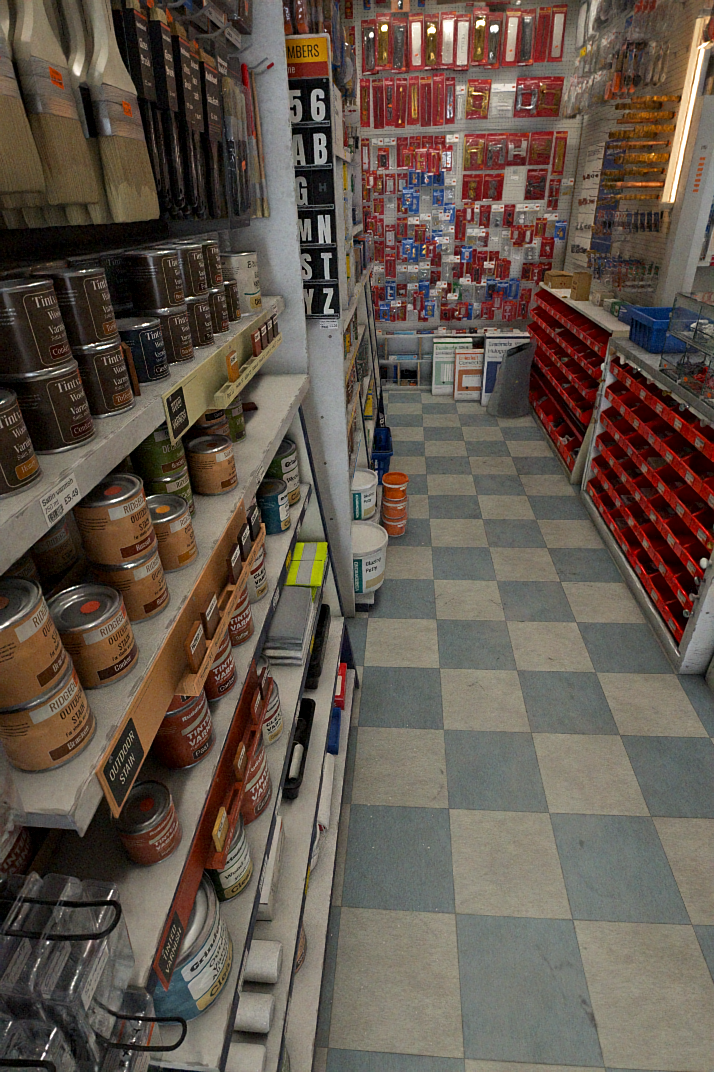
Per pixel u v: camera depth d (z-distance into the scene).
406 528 3.148
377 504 3.254
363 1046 1.219
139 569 0.613
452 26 3.954
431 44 4.082
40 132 0.501
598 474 3.093
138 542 0.602
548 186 4.588
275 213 1.331
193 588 0.696
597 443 3.113
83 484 0.542
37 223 0.640
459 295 5.059
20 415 0.476
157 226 1.303
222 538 0.801
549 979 1.314
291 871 1.216
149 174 0.678
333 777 1.698
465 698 2.077
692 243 2.800
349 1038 1.232
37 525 0.473
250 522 0.860
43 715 0.448
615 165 3.624
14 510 0.454
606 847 1.582
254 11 1.137
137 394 0.711
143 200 0.664
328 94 1.518
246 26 1.086
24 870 0.696
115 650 0.549
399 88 4.245
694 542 2.119
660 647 2.267
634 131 2.849
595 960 1.344
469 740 1.916
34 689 0.436
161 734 0.814
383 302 5.161
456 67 4.149
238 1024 0.953
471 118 4.316
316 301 1.806
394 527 3.041
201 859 0.781
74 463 0.533
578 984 1.303
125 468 0.841
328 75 1.508
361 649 2.322
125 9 0.630
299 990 1.232
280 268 1.394
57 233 0.926
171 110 0.734
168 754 0.837
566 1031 1.227
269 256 1.381
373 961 1.362
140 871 0.723
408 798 1.738
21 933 0.358
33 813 0.442
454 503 3.381
